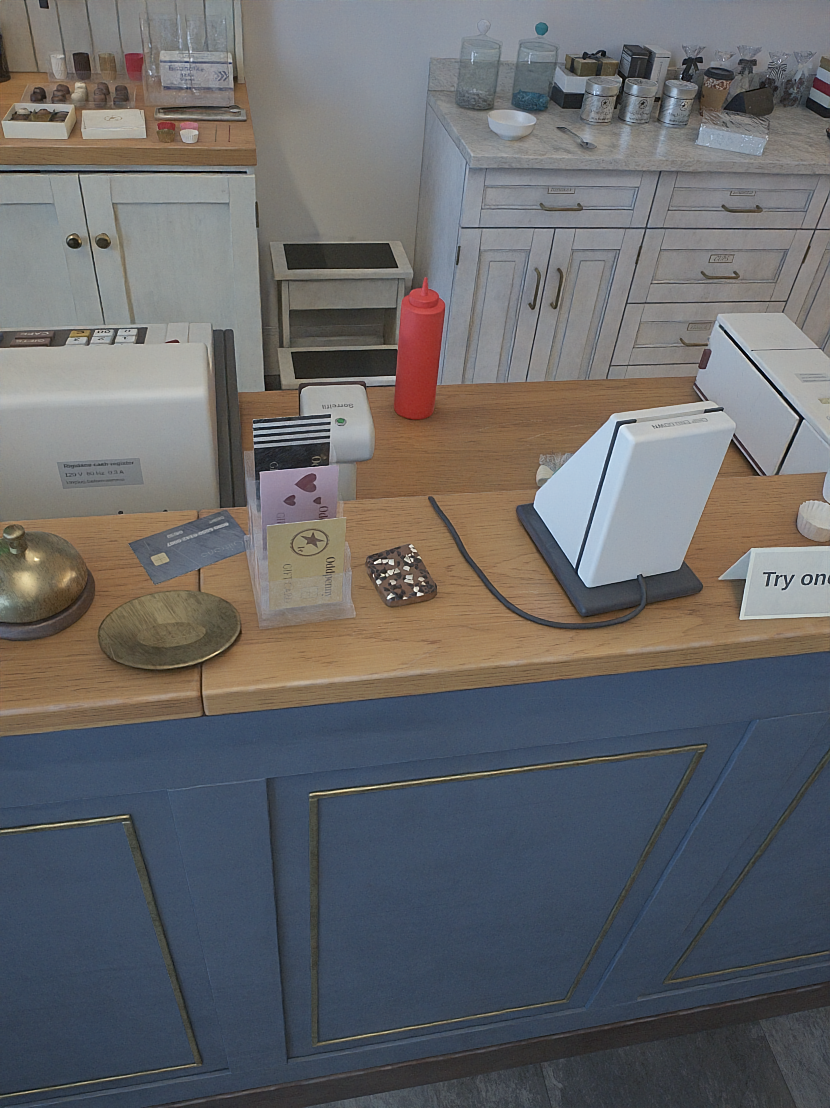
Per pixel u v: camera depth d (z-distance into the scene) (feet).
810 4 7.971
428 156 8.013
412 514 2.428
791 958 4.364
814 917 4.019
